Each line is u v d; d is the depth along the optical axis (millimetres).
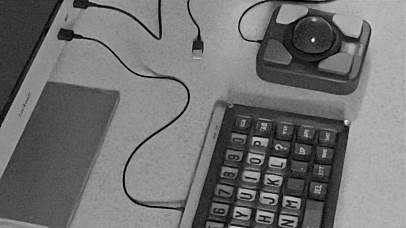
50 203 883
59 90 983
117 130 955
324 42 966
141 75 977
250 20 1060
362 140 934
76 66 1020
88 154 922
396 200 882
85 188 906
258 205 863
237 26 1054
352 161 916
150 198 895
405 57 1011
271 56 969
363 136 937
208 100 979
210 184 882
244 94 983
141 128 956
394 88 980
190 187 902
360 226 864
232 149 913
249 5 1077
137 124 960
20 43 827
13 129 840
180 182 907
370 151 924
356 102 969
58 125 949
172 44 1038
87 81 1004
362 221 868
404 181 897
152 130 953
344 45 985
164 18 1068
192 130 951
